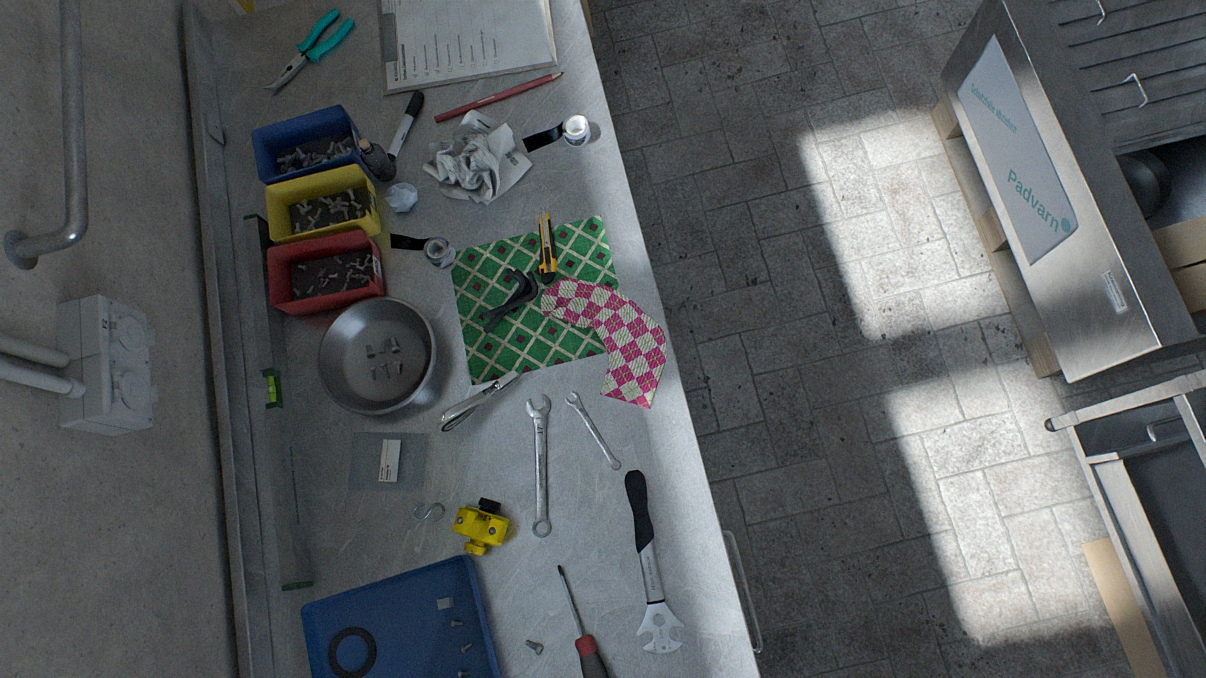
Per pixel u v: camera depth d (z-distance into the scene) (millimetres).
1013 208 1857
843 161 2169
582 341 1202
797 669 1825
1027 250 1842
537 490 1139
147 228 1129
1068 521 1865
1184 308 1524
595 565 1111
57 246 864
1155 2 1735
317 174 1240
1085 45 1720
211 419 1174
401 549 1140
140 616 918
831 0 2315
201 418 1148
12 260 853
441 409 1193
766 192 2162
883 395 1983
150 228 1137
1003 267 2027
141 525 959
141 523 960
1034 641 1800
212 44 1413
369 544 1145
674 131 2238
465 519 1085
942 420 1954
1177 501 1703
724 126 2229
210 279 1219
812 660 1827
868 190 2139
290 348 1240
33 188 916
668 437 1153
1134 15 1720
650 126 2248
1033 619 1813
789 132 2207
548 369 1196
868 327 2034
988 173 1933
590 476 1146
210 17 1523
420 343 1221
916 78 2221
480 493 1153
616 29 2348
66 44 932
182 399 1111
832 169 2165
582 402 1178
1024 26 1721
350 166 1240
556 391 1186
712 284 2102
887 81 2226
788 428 1980
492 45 1361
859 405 1981
